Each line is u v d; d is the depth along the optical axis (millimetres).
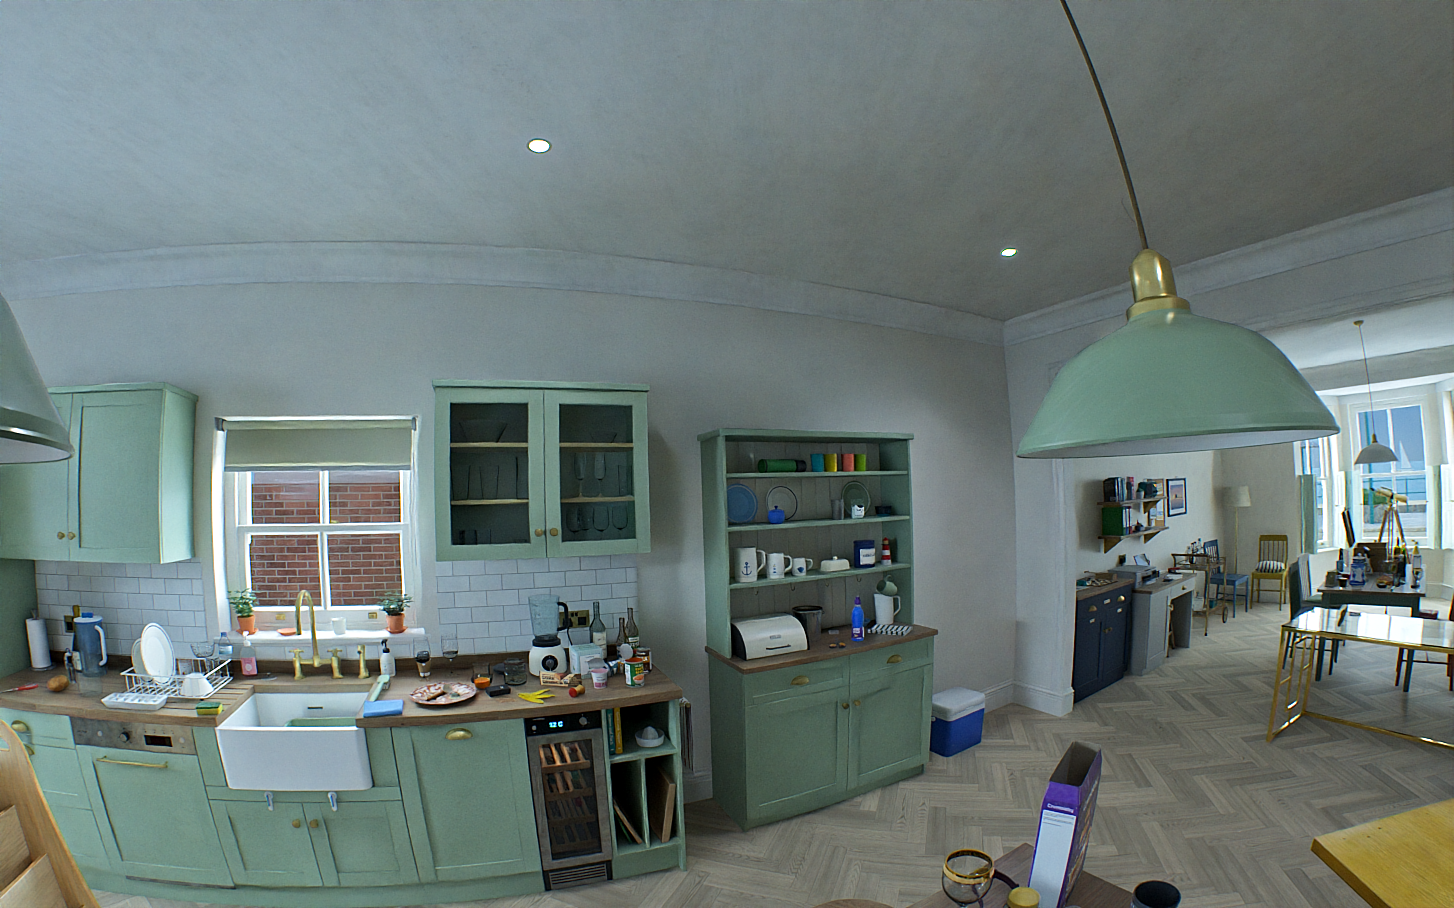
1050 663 3491
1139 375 339
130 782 1324
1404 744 1534
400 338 2408
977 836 2172
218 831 1445
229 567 2147
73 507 1509
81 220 1410
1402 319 2486
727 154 1829
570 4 1095
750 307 3106
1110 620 3692
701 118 1615
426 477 2426
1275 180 1461
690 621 2860
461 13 1069
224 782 1489
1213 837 1627
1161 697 3269
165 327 1952
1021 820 2227
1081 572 4186
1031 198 2011
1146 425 318
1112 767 2512
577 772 2164
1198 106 1213
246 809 1508
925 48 1242
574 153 1774
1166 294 392
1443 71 597
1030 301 3294
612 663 2347
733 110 1575
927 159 1811
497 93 1407
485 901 1847
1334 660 2861
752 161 1876
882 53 1282
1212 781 2051
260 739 1551
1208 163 1498
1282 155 1297
